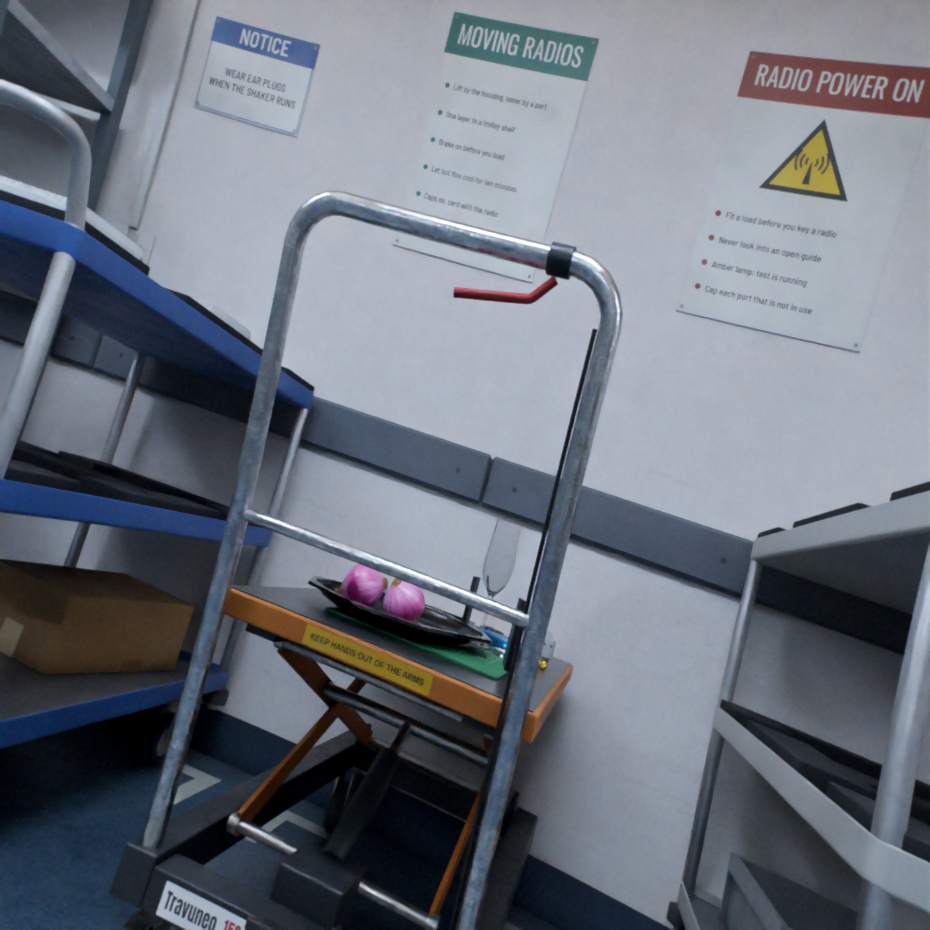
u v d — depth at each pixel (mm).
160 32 2275
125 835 1475
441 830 1809
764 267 1833
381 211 954
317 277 2079
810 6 1901
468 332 1968
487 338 1955
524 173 1990
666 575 1785
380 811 1844
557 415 1889
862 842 839
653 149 1932
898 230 1790
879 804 826
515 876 1354
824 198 1827
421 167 2053
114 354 2145
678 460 1815
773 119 1877
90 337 2167
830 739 1677
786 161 1857
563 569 1835
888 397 1745
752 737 1324
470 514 1901
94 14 2324
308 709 1918
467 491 1888
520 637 924
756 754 1278
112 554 2088
